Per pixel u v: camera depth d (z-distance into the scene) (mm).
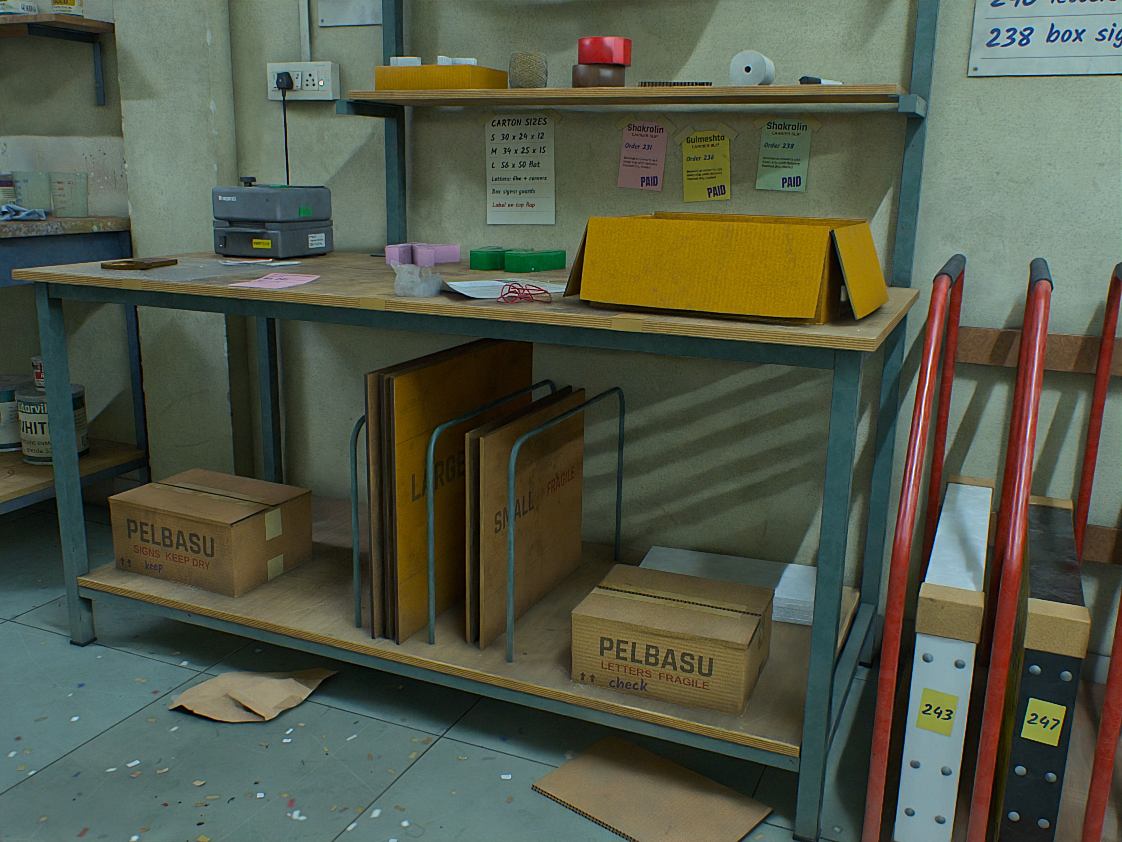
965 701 1363
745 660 1621
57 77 2794
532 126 2267
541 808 1665
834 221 1679
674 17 2093
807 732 1552
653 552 2207
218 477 2311
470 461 1799
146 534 2135
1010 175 1907
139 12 2537
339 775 1745
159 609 2071
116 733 1859
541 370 2389
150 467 2902
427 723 1912
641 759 1794
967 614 1335
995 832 1472
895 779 1680
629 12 2128
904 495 1347
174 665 2116
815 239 1428
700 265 1499
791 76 2026
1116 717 1252
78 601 2162
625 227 1554
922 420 1378
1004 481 1979
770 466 2214
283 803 1666
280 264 2124
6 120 2905
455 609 2025
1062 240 1895
